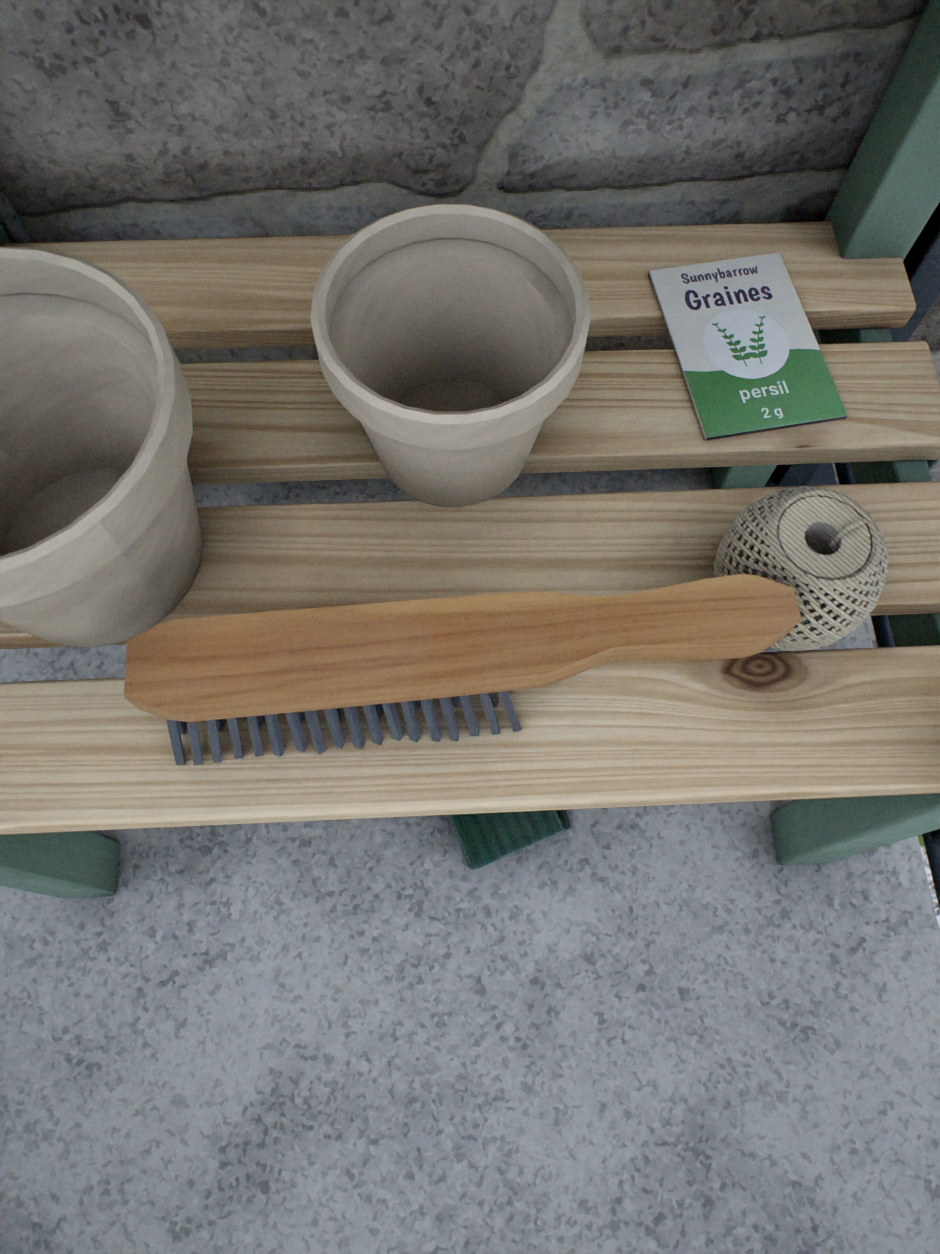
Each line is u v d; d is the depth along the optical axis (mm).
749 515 385
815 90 469
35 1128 585
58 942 629
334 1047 605
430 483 421
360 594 430
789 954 630
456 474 407
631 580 434
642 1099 595
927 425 471
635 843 659
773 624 346
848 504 374
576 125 482
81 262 344
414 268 409
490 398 465
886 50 450
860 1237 566
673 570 437
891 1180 578
